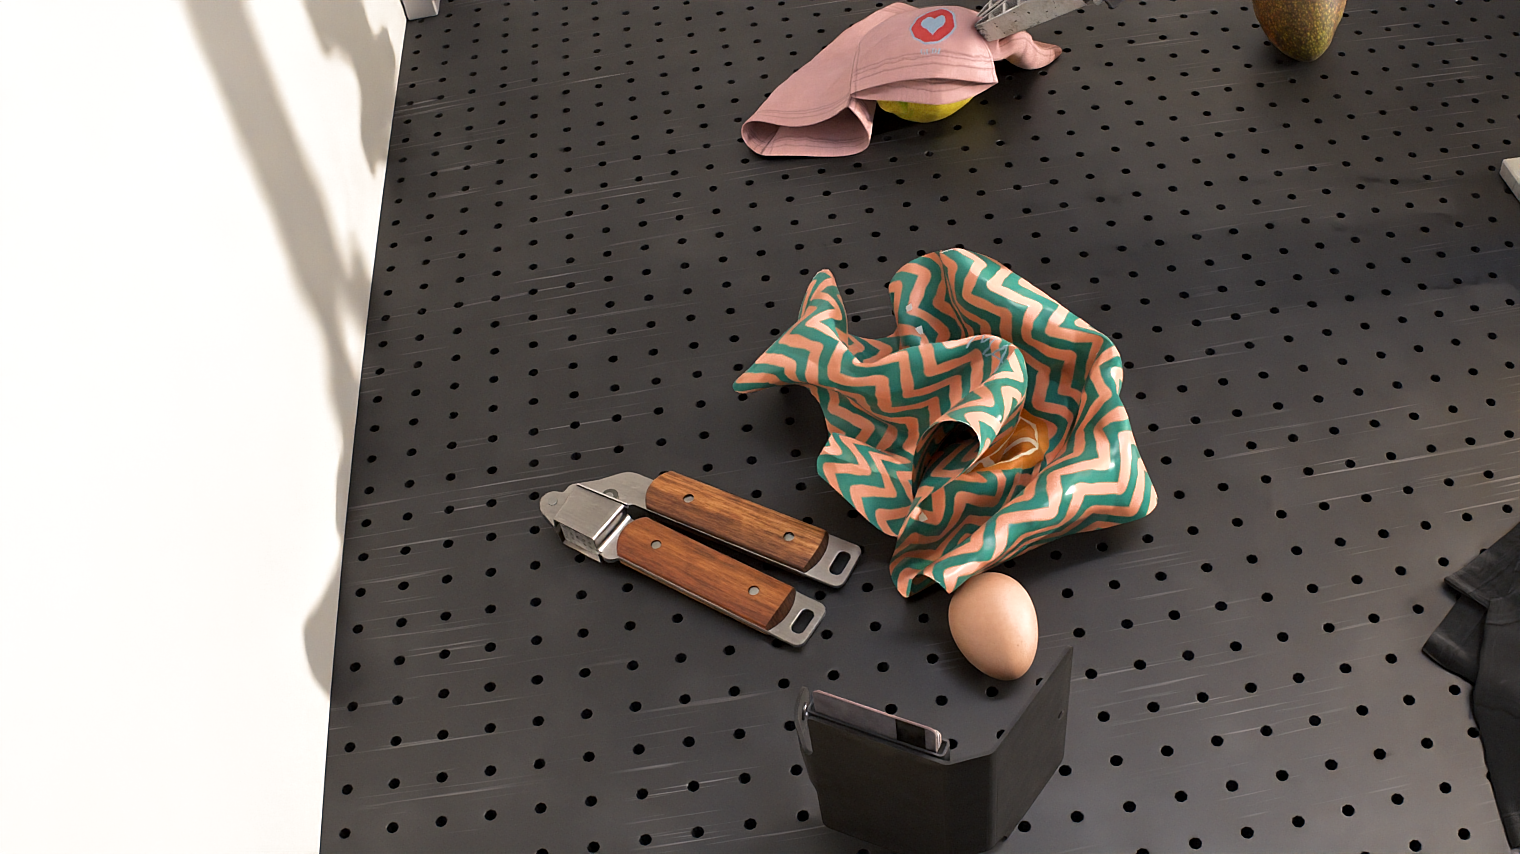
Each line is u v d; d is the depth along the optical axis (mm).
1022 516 716
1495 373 817
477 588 803
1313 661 707
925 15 998
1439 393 812
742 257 962
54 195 530
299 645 731
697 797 701
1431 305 860
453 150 1086
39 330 504
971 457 718
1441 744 665
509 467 861
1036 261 926
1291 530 762
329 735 748
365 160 1022
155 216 628
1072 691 715
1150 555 763
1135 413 831
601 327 933
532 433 883
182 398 631
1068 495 719
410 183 1064
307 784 703
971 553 713
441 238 1015
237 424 695
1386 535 755
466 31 1201
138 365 589
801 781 700
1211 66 1048
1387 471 780
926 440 732
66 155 544
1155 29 1087
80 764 480
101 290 562
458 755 732
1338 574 739
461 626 787
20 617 458
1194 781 672
